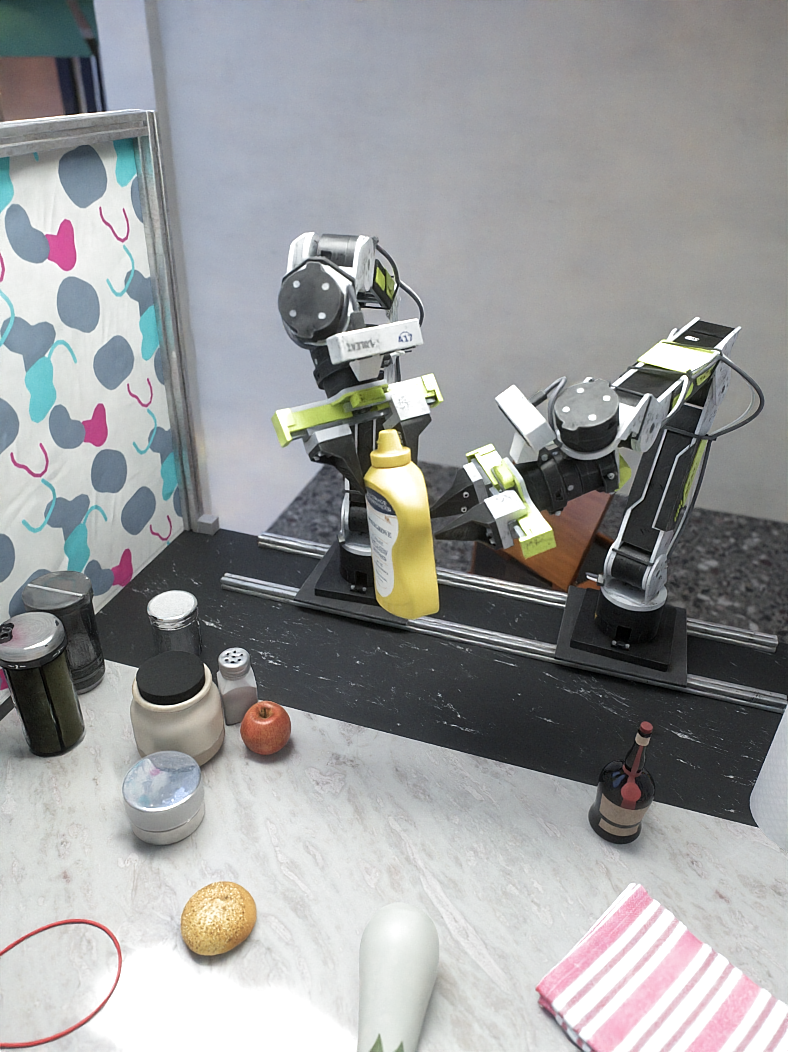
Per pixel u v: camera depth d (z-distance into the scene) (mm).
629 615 1114
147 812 840
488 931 801
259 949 777
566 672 1142
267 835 890
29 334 975
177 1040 703
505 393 798
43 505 1059
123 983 744
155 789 864
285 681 1107
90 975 749
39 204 950
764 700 1080
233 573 1326
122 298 1139
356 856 871
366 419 811
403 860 869
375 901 826
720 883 856
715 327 991
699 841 902
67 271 1018
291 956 772
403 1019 675
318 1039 708
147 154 1096
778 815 887
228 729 1025
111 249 1095
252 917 786
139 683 913
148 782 871
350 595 1220
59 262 1001
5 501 989
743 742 1036
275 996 739
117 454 1199
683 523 1091
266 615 1232
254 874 848
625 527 1080
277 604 1257
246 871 850
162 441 1313
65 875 838
